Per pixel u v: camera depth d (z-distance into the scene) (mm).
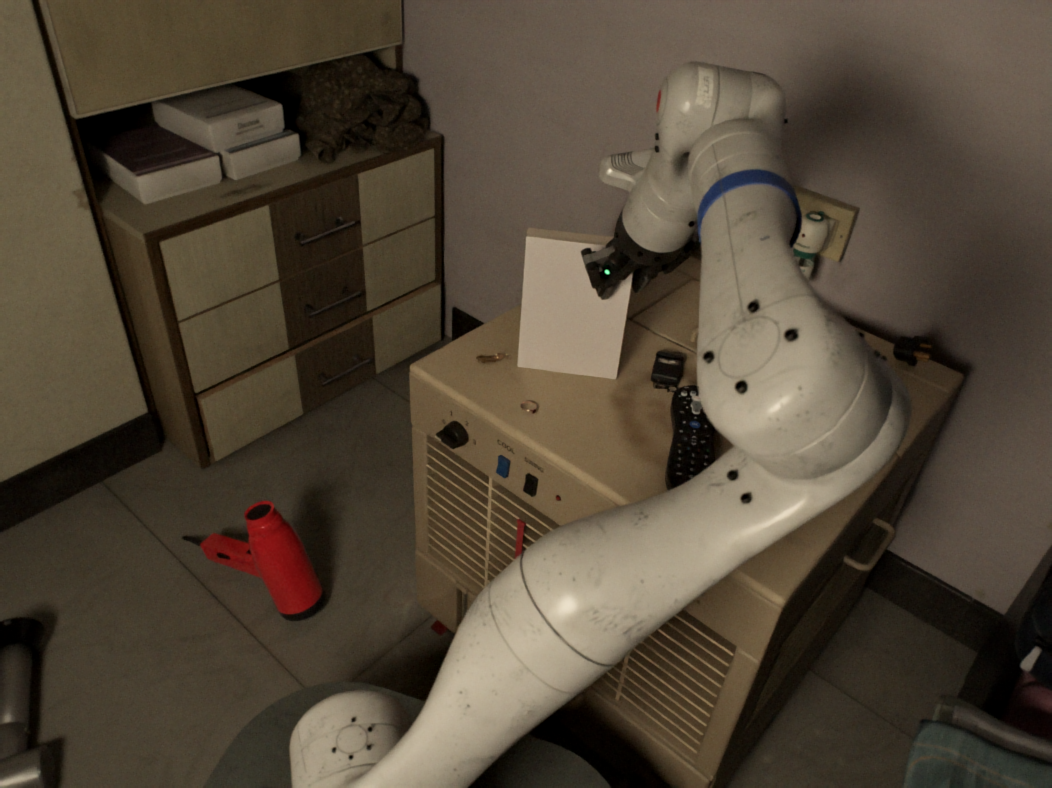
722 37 1275
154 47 1343
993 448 1271
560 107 1545
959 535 1376
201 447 1644
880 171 1204
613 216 1574
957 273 1193
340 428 1799
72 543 1506
